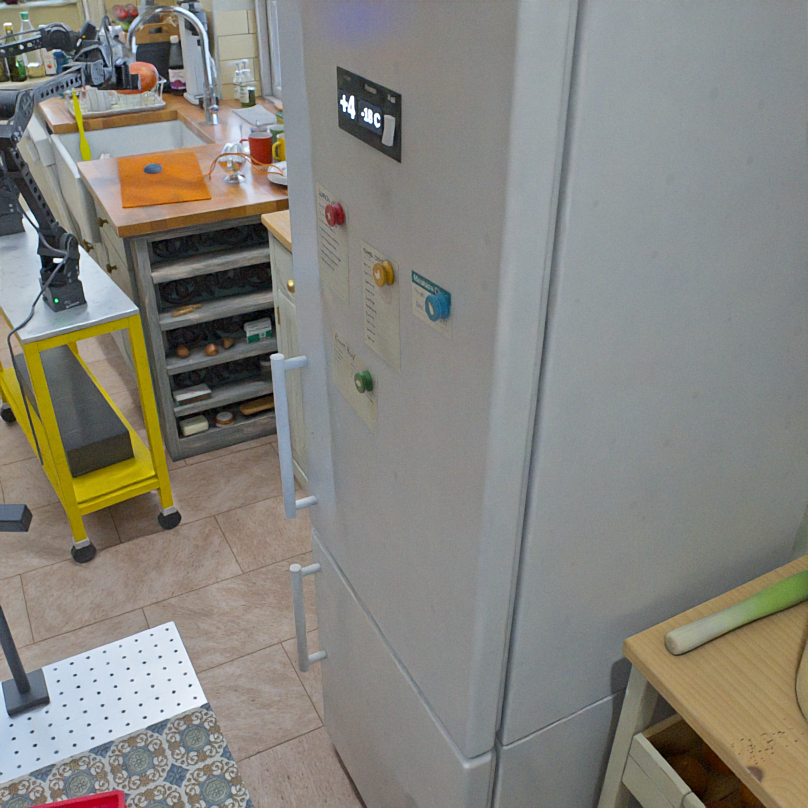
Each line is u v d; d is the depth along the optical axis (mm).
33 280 2403
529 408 913
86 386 2774
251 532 2659
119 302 2285
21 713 1212
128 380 3421
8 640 1170
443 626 1168
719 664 1155
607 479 1040
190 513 2733
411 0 831
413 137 898
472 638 1090
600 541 1099
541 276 827
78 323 2182
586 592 1144
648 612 1252
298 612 1698
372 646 1491
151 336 2689
